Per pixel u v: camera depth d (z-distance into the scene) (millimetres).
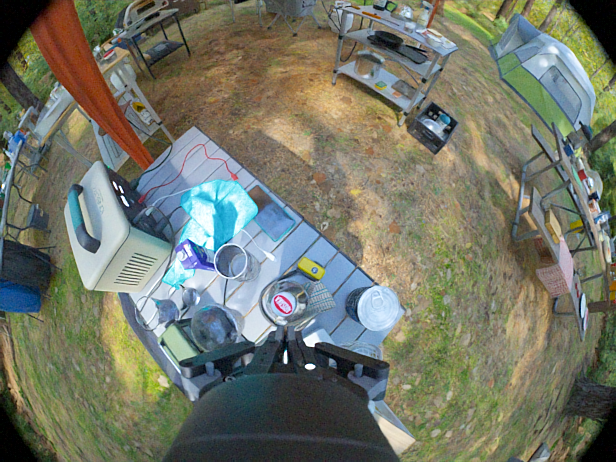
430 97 1552
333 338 453
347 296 476
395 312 367
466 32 2966
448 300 1087
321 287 434
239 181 538
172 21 2233
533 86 1694
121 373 850
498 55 2480
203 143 568
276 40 1704
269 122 1338
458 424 850
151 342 743
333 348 131
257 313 459
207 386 76
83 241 242
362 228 1172
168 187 527
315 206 1190
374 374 99
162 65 1618
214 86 1450
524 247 1213
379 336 457
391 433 462
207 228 475
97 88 266
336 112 1389
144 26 863
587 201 542
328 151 1290
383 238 1164
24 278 526
